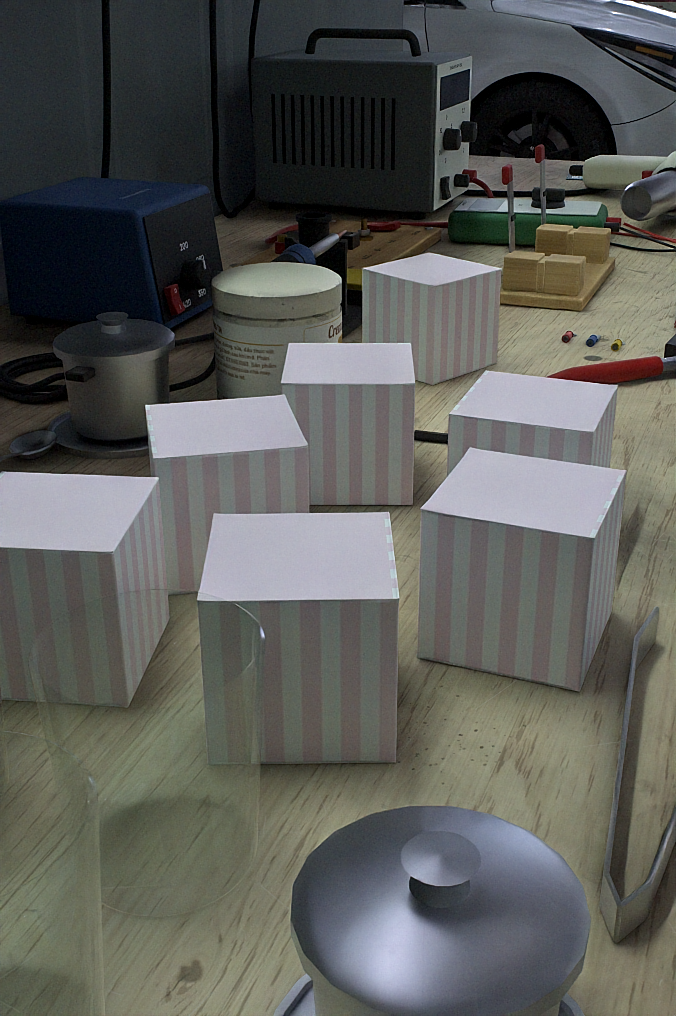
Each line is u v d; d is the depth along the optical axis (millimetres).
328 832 372
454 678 451
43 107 967
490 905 261
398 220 1221
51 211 835
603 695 440
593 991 314
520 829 286
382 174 1211
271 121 1233
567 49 4689
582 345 830
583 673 443
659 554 542
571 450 512
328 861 276
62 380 770
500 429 521
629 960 324
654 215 1121
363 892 266
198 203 883
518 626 440
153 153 1136
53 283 859
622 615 493
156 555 465
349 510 587
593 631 450
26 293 871
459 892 261
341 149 1216
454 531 435
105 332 657
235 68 1264
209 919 339
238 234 1166
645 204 1135
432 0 4884
